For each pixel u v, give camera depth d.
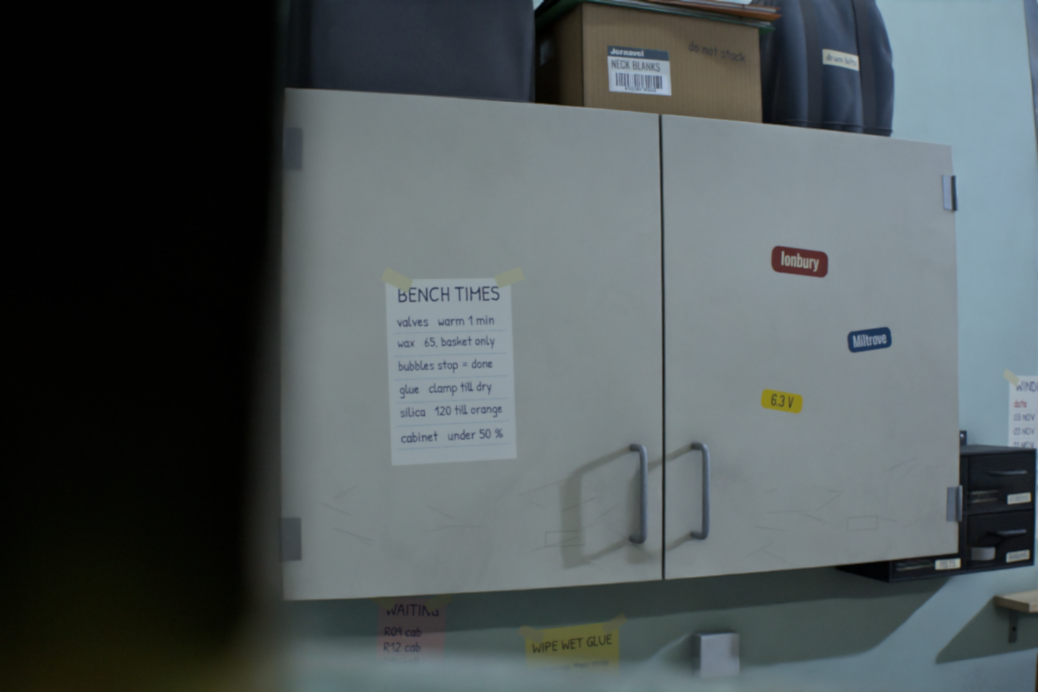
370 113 1.310
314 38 1.363
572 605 1.697
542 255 1.367
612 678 0.180
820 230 1.485
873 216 1.512
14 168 0.053
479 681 0.176
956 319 1.550
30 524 0.052
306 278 1.283
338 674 0.180
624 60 1.453
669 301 1.416
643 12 1.468
